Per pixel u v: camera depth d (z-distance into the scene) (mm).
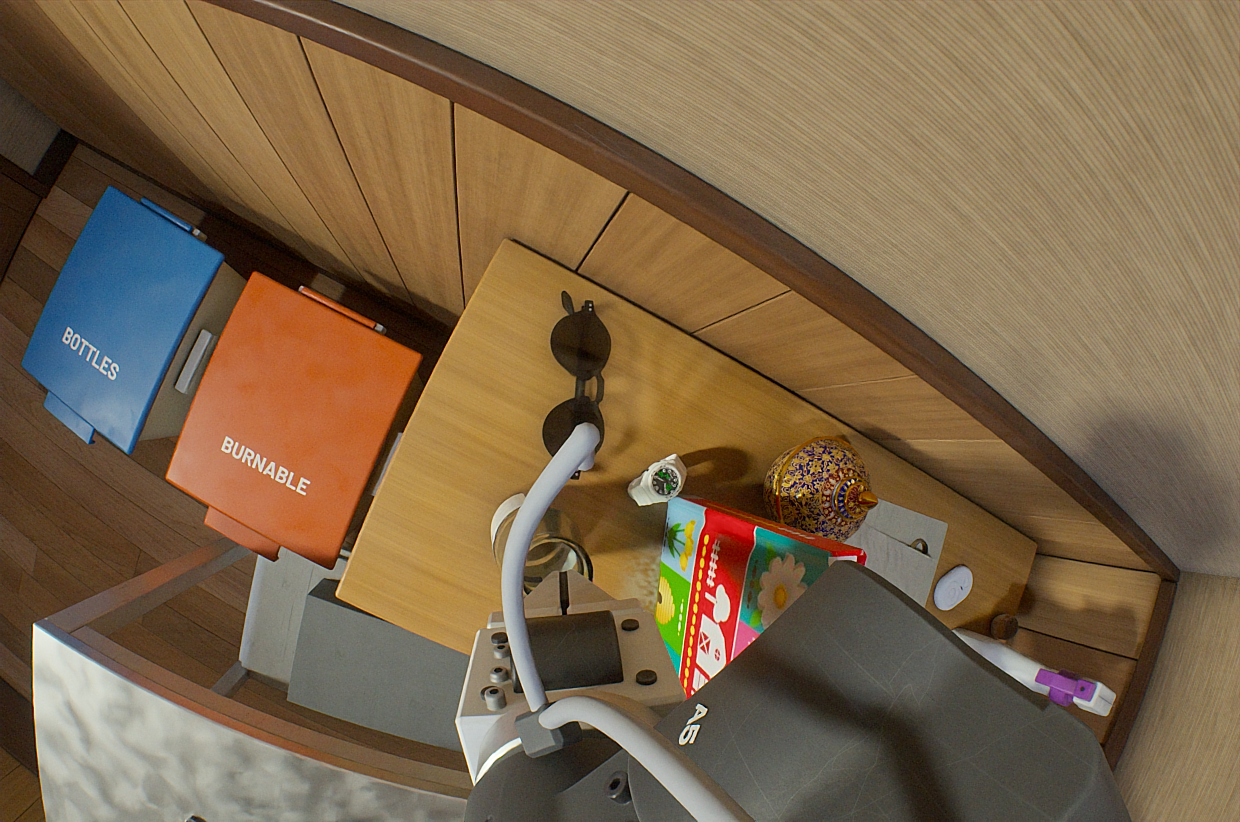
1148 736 344
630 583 403
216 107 354
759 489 440
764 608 255
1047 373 246
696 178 241
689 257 312
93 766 229
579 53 191
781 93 171
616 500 405
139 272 555
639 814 64
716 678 83
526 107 220
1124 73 91
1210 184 97
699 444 427
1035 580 600
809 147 191
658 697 130
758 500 439
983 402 288
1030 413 297
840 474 368
